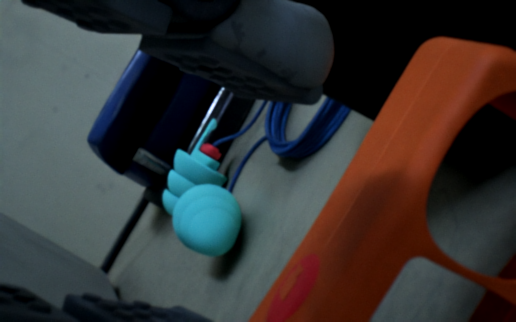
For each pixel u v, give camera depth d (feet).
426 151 0.437
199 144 1.450
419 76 0.493
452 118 0.435
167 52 0.379
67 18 0.357
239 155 1.477
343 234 0.470
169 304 1.350
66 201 2.179
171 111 1.727
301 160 1.147
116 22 0.341
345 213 0.484
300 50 0.377
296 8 0.381
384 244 0.436
